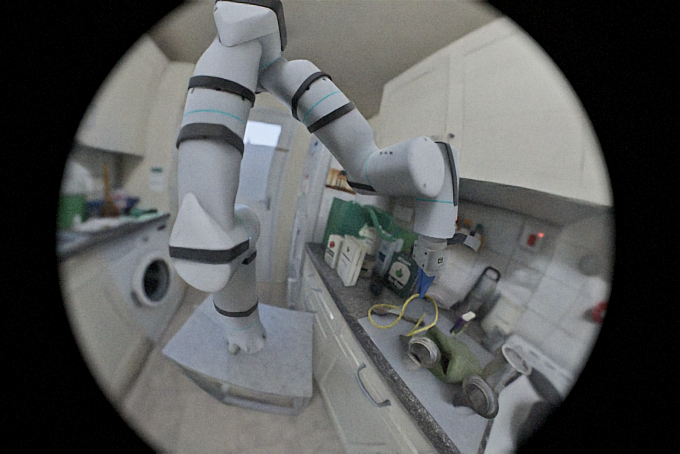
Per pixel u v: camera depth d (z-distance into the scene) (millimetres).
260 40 76
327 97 169
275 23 61
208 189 131
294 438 302
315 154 834
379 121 714
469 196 457
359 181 289
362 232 760
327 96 168
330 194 814
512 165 182
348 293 462
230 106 107
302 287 917
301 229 926
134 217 368
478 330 302
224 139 119
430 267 257
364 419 234
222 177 142
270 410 371
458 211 570
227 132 119
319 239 892
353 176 287
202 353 223
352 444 221
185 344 215
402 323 348
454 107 297
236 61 77
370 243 693
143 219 419
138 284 354
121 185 331
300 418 420
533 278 225
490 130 216
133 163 373
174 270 783
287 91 161
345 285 499
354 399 302
